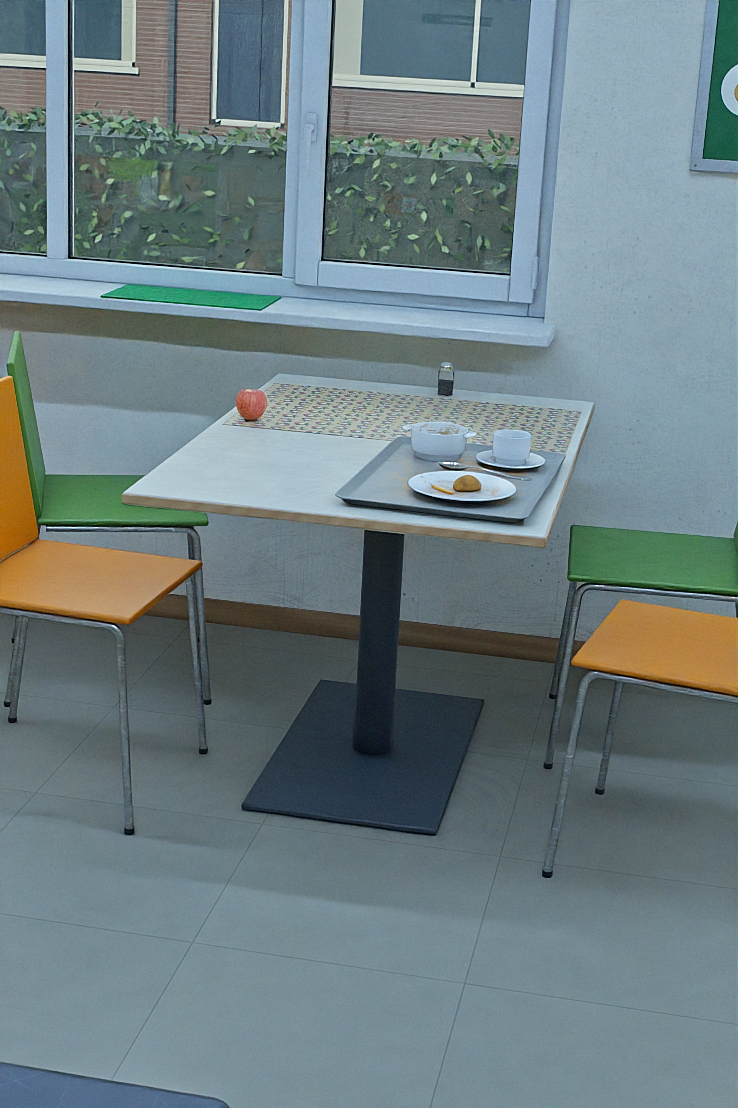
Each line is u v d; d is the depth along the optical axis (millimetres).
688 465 4389
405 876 3431
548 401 4234
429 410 4066
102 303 4391
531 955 3166
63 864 3406
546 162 4315
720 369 4304
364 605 3850
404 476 3460
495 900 3356
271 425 3840
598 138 4203
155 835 3544
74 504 4162
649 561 3959
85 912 3233
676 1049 2900
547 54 4220
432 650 4652
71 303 4407
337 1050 2847
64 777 3784
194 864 3434
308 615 4703
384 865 3470
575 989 3063
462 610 4621
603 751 3805
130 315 4566
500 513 3239
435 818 3644
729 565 3961
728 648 3431
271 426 3831
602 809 3768
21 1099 471
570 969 3127
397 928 3235
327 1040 2873
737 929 3296
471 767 3943
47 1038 2837
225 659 4511
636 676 3294
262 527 4664
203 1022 2905
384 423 3915
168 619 4779
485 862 3505
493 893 3383
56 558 3758
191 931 3186
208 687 4206
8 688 4130
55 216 4605
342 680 4412
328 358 4494
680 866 3531
